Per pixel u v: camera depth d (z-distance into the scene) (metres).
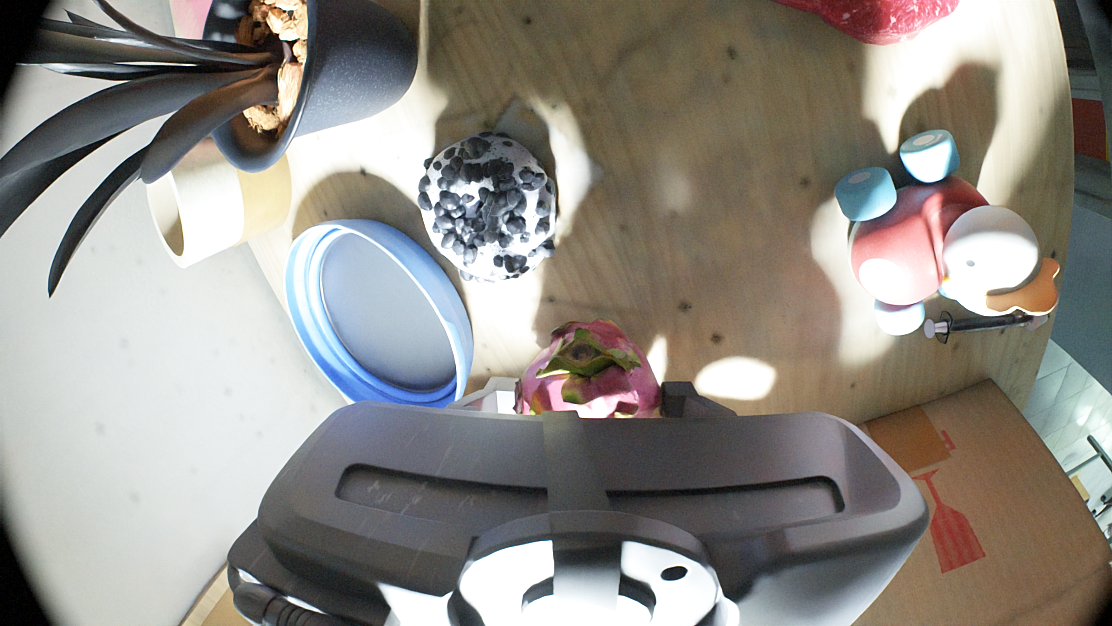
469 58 0.159
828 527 0.056
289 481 0.076
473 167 0.158
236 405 0.245
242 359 0.262
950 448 0.147
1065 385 0.752
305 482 0.077
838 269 0.167
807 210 0.158
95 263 0.133
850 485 0.077
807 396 0.210
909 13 0.081
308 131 0.125
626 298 0.208
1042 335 0.130
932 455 0.152
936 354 0.169
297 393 0.312
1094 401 0.679
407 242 0.214
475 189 0.167
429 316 0.247
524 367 0.254
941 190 0.108
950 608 0.079
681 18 0.129
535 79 0.159
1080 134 0.329
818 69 0.123
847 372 0.194
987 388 0.155
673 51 0.138
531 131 0.173
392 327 0.261
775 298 0.185
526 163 0.164
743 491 0.085
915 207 0.114
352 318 0.271
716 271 0.187
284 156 0.212
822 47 0.117
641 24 0.135
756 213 0.166
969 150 0.110
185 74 0.064
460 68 0.163
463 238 0.179
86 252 0.124
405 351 0.272
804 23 0.114
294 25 0.091
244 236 0.207
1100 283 0.369
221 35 0.088
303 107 0.095
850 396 0.201
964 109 0.102
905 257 0.117
